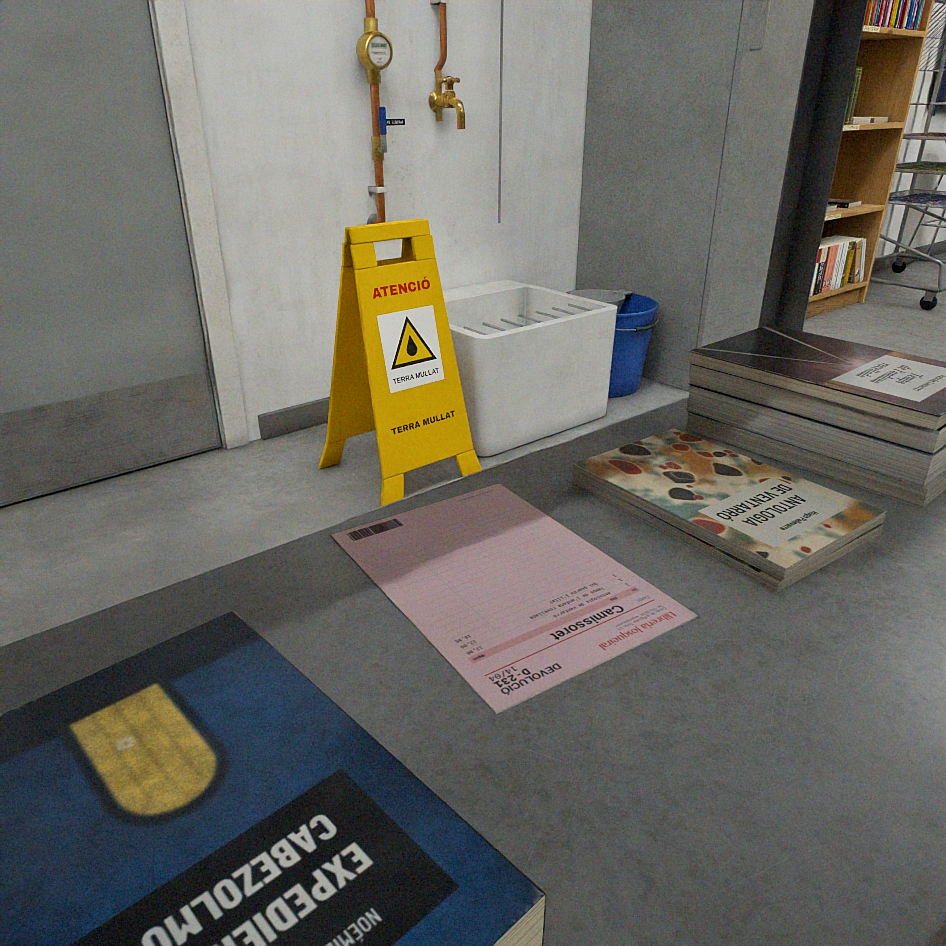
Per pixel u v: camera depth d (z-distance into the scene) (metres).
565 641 0.433
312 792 0.253
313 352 2.084
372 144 1.944
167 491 1.794
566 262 2.574
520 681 0.403
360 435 2.088
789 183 0.776
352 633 0.442
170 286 1.783
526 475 0.627
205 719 0.283
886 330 2.999
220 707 0.289
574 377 2.048
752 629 0.444
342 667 0.416
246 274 1.888
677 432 0.661
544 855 0.312
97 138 1.585
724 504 0.542
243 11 1.674
